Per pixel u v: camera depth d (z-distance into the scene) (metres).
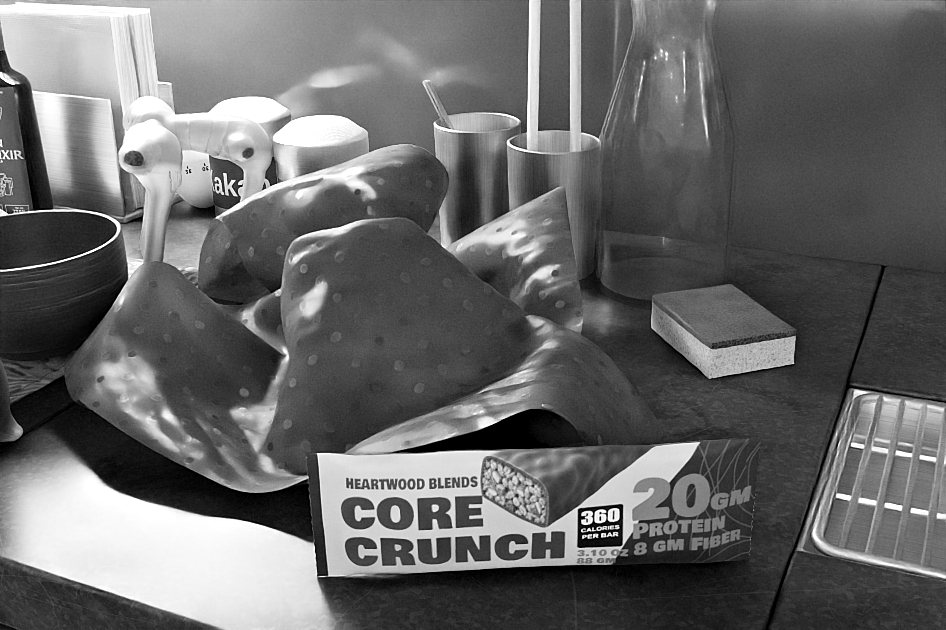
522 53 0.875
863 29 0.763
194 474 0.559
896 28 0.754
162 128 0.766
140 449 0.583
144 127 0.763
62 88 0.939
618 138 0.868
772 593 0.462
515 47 0.875
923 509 0.527
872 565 0.486
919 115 0.769
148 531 0.512
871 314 0.734
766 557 0.486
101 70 0.910
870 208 0.806
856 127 0.790
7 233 0.732
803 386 0.638
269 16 0.958
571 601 0.460
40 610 0.493
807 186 0.820
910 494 0.532
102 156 0.923
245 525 0.516
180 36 1.005
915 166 0.782
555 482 0.456
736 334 0.649
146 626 0.464
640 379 0.650
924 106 0.765
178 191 0.957
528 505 0.458
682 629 0.442
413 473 0.453
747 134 0.824
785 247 0.844
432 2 0.891
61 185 0.960
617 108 0.859
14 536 0.509
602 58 0.849
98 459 0.574
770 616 0.452
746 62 0.805
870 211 0.807
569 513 0.461
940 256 0.798
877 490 0.595
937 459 0.563
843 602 0.455
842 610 0.450
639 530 0.467
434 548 0.465
